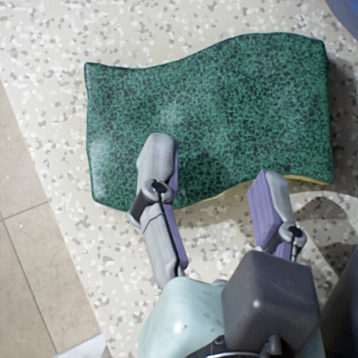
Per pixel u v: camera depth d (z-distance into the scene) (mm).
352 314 343
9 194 1307
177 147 348
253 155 379
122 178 376
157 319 268
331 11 403
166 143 344
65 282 1304
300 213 403
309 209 404
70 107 403
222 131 379
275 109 379
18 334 1299
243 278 255
